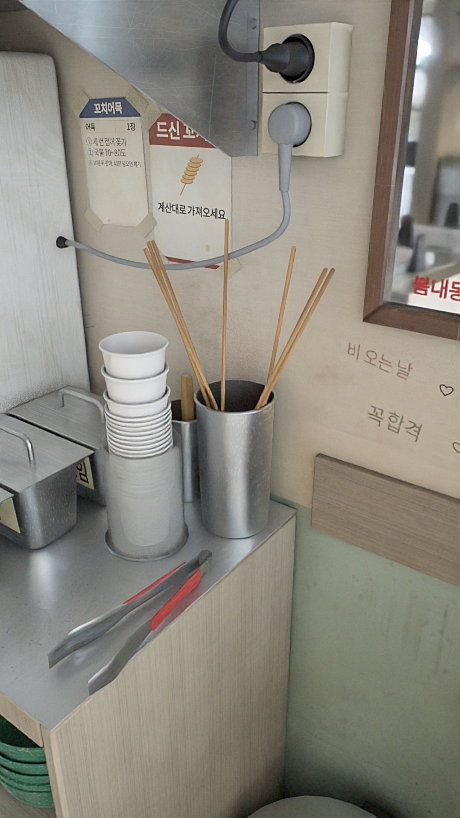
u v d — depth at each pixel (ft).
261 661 2.843
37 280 2.822
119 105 2.572
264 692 2.958
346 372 2.390
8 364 2.812
